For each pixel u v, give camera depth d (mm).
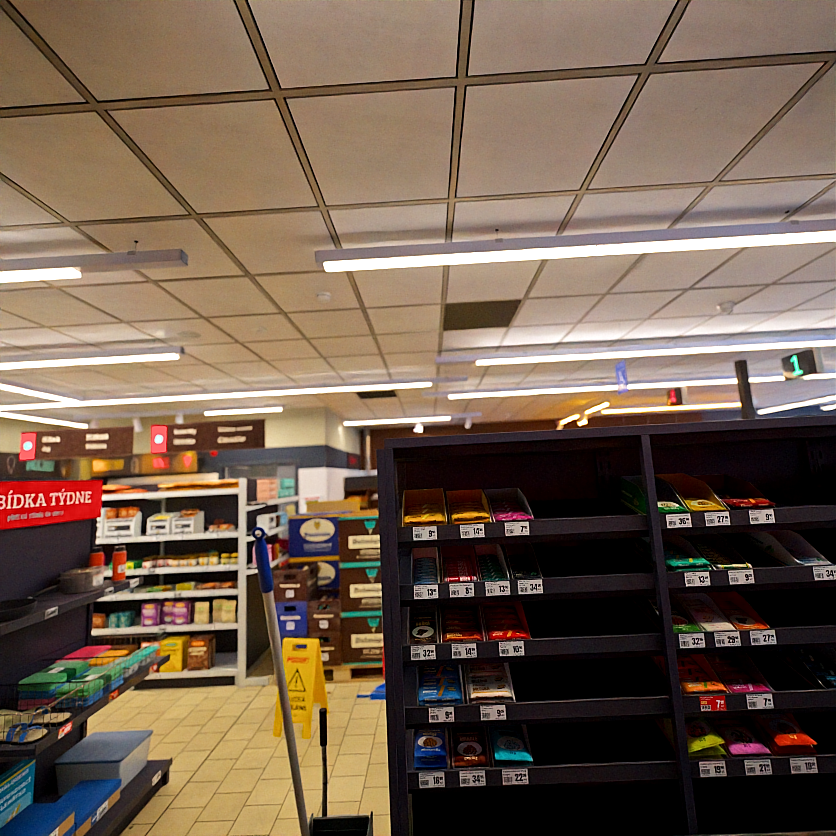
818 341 4233
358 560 3928
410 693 1317
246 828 2241
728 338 4456
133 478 7101
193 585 4081
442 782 1183
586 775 1177
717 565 1267
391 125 1542
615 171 1843
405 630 1370
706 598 1371
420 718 1207
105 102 1393
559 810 1440
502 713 1203
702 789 1438
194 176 1744
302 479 7030
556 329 3880
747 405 5331
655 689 1279
